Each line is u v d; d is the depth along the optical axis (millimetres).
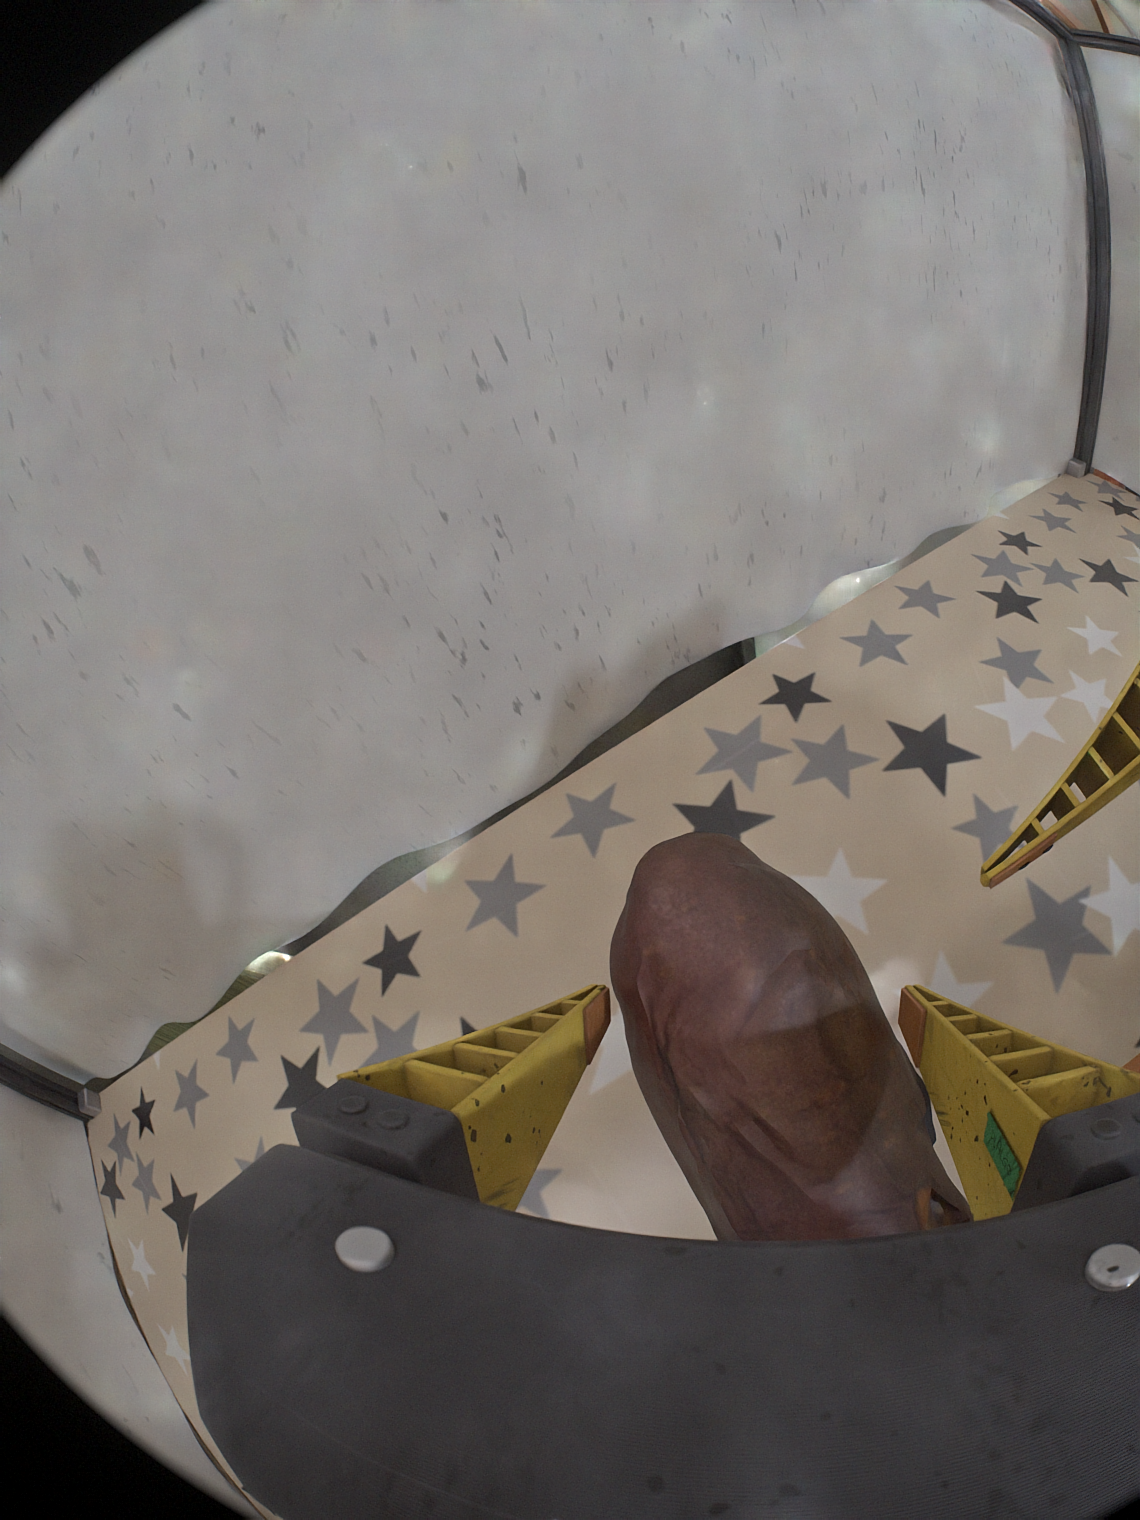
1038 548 391
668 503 279
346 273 118
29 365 52
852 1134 97
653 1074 114
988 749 279
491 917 271
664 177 154
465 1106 63
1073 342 358
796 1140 95
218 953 250
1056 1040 177
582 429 224
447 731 265
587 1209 172
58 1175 109
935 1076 93
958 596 365
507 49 76
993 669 315
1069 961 197
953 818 258
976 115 151
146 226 53
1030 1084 61
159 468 120
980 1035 85
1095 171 192
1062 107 143
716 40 94
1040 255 279
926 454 352
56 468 88
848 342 266
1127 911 201
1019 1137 54
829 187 186
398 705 241
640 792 306
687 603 331
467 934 267
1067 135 171
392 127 84
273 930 266
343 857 284
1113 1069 56
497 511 219
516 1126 76
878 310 253
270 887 249
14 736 115
